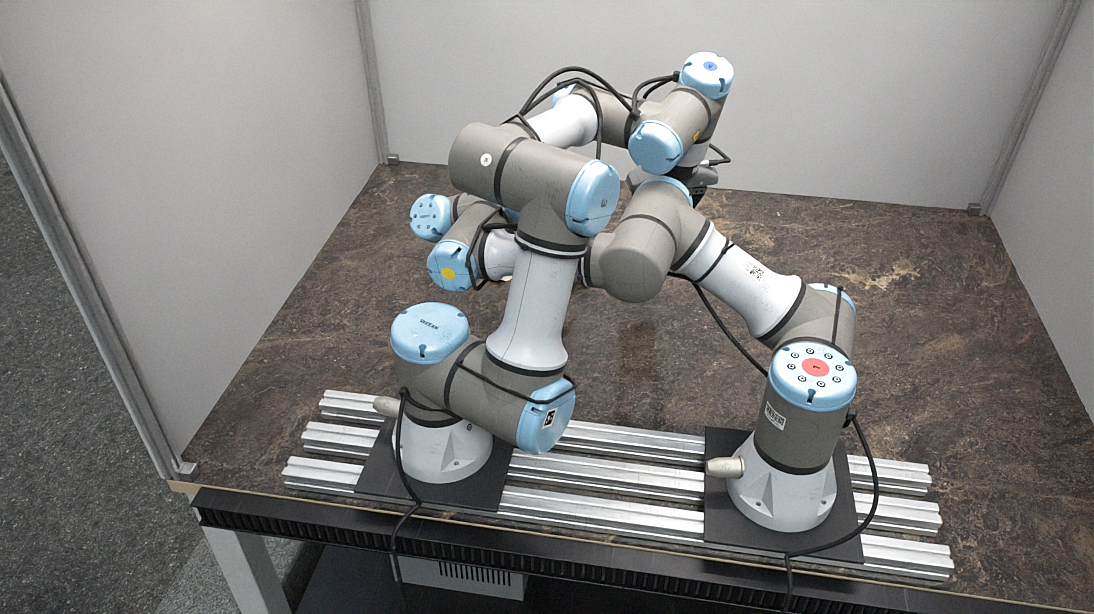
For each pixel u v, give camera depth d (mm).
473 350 872
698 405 1129
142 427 959
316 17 1311
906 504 960
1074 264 1197
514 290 810
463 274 909
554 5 1421
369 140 1605
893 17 1340
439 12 1464
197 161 1019
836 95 1440
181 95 971
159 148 940
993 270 1384
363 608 1470
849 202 1559
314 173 1367
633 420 1106
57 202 768
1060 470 1040
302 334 1246
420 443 949
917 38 1355
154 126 926
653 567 929
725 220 1506
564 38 1456
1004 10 1305
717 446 1022
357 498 1001
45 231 779
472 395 848
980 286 1348
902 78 1401
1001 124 1424
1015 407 1128
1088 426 1100
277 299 1280
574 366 1191
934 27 1339
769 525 922
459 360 865
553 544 953
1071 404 1133
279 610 1275
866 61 1393
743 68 1437
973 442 1077
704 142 1008
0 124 704
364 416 1093
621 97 902
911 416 1114
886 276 1370
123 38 858
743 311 939
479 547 949
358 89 1520
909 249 1434
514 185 774
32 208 761
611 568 930
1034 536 960
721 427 1096
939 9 1320
